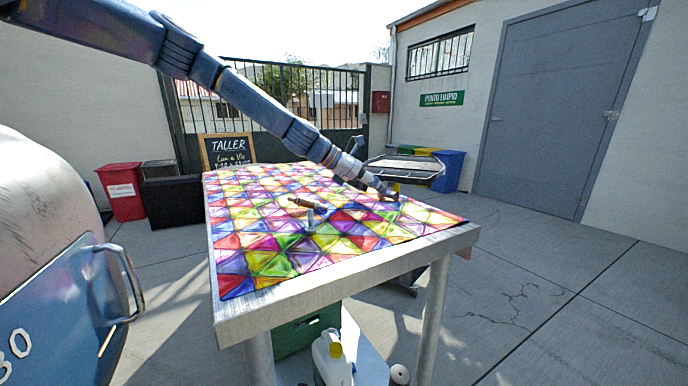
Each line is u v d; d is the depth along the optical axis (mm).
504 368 1045
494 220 2529
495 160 3071
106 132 2705
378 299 1442
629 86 2025
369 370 822
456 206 2924
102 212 2675
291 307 307
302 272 344
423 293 1489
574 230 2302
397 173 1428
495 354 1107
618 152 2147
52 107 2453
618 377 1008
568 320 1290
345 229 475
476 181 3323
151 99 2815
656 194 2001
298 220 517
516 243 2071
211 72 491
